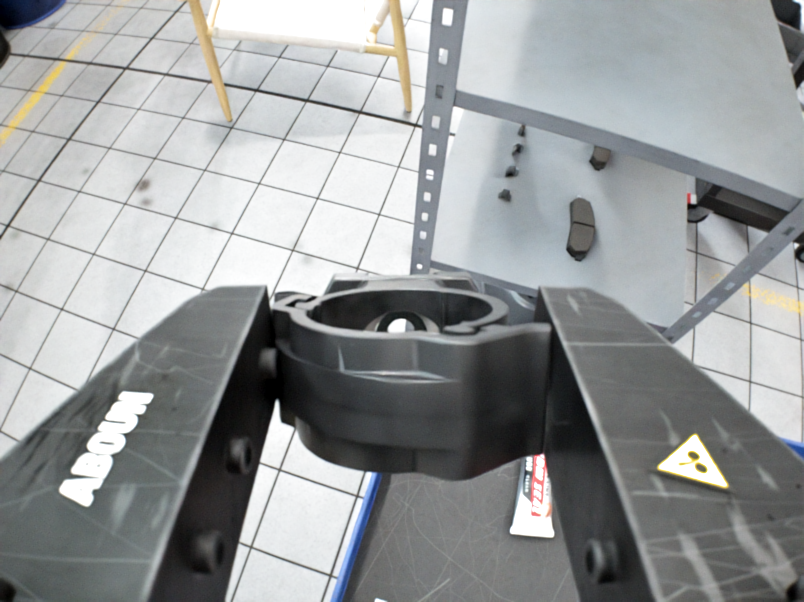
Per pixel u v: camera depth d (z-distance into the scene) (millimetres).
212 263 1495
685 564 53
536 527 409
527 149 1045
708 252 1581
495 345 86
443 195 984
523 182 1006
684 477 63
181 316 95
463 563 406
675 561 53
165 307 1428
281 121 1749
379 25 1530
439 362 85
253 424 94
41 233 1524
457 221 959
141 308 1423
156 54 1911
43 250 1496
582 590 72
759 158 563
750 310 1494
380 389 86
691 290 1515
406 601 391
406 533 416
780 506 58
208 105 1779
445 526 419
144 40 1954
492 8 658
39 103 1791
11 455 64
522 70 602
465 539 415
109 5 2085
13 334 1368
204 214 1570
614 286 911
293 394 99
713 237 1608
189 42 1944
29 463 63
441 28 511
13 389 1295
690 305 1492
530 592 396
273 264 1500
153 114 1758
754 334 1456
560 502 87
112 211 1567
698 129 576
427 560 406
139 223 1549
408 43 1959
